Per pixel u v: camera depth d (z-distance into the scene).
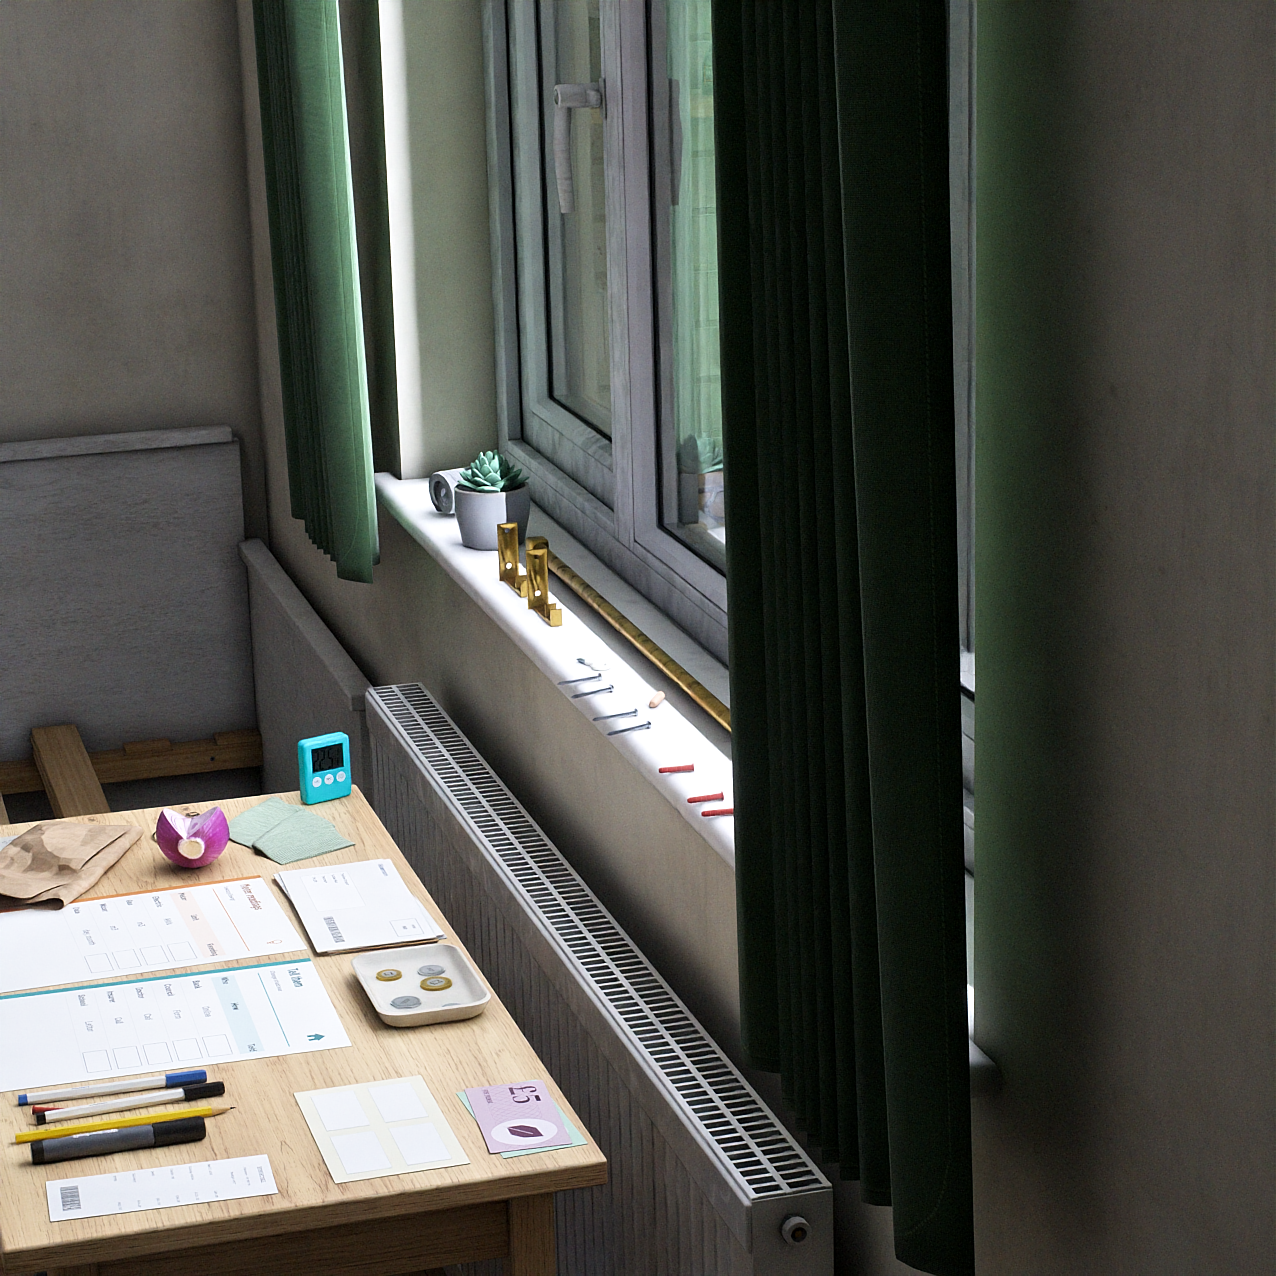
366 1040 2.629
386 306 3.737
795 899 2.072
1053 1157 1.972
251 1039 2.636
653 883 2.832
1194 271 1.655
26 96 4.525
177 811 3.220
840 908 1.991
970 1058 2.047
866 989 1.968
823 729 1.985
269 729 4.704
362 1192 2.350
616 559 3.301
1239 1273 1.727
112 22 4.533
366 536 3.540
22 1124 2.484
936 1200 1.896
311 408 3.678
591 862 3.046
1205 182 1.632
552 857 3.025
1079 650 1.852
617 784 2.920
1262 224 1.576
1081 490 1.826
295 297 3.667
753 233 1.978
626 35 3.083
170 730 4.786
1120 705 1.803
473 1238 2.428
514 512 3.383
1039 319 1.859
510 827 3.117
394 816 3.504
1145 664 1.765
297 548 4.543
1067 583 1.859
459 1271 3.396
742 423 2.063
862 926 1.958
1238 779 1.666
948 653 1.811
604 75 3.156
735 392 2.057
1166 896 1.769
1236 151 1.595
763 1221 2.306
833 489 1.915
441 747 3.371
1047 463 1.870
